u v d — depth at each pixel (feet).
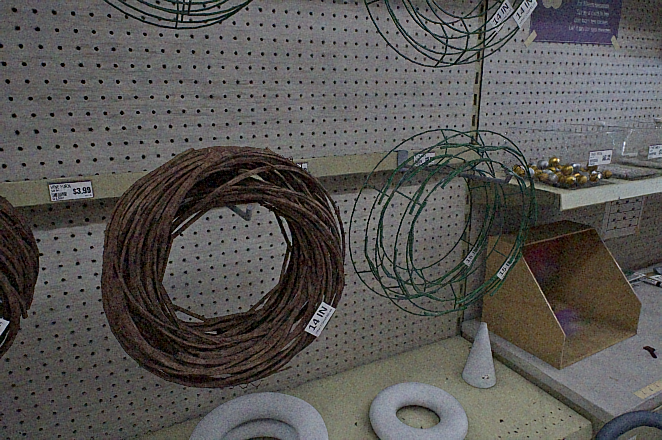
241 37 2.699
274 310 2.561
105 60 2.409
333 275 2.254
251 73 2.776
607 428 2.433
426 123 3.470
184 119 2.660
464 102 3.592
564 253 4.412
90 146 2.471
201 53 2.618
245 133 2.846
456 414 2.956
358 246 3.449
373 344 3.752
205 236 2.884
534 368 3.485
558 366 3.442
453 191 3.760
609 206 4.821
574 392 3.195
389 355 3.865
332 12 2.920
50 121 2.360
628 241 5.158
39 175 2.394
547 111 4.049
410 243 2.535
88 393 2.779
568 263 4.389
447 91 3.490
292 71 2.891
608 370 3.430
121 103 2.491
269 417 2.875
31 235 1.887
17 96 2.272
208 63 2.648
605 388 3.223
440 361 3.790
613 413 2.973
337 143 3.160
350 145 3.211
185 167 1.840
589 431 3.069
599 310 4.178
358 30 3.032
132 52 2.458
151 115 2.574
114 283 1.766
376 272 2.900
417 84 3.349
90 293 2.649
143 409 2.966
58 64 2.319
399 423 2.885
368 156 3.136
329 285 2.222
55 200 2.328
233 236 2.970
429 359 3.820
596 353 3.653
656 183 3.571
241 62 2.733
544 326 3.504
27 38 2.236
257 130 2.877
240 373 2.217
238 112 2.795
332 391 3.421
